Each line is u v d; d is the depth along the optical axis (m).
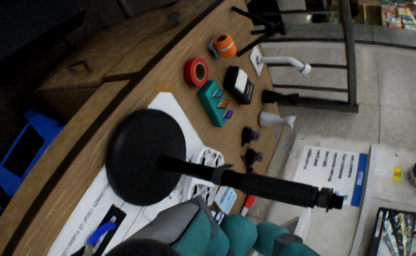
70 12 0.732
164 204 0.465
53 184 0.291
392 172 0.627
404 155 0.635
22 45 0.620
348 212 0.630
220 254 0.102
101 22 1.101
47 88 0.711
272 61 0.659
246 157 0.700
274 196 0.267
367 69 0.994
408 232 0.432
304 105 0.967
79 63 0.548
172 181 0.427
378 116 0.807
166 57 0.422
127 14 1.049
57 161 0.338
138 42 0.566
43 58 0.903
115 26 0.887
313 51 1.263
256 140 0.663
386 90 0.862
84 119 0.391
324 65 0.788
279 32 0.532
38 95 0.827
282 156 0.903
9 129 0.825
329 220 0.645
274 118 0.727
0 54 0.563
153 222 0.062
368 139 0.771
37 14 0.632
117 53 0.571
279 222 0.718
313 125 0.933
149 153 0.371
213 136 0.568
